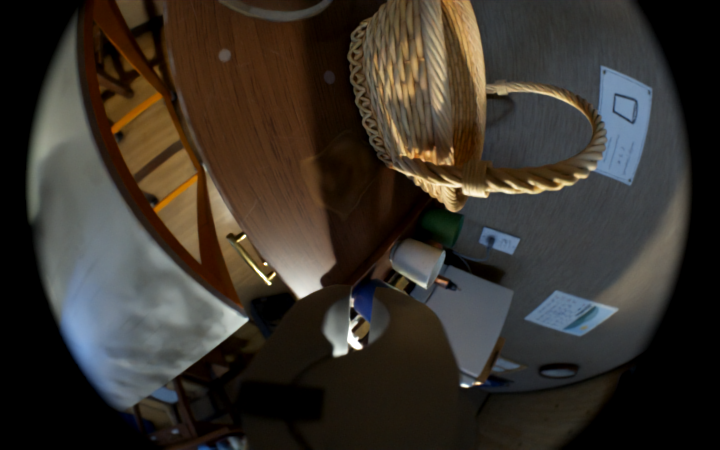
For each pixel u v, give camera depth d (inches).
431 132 4.87
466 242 21.29
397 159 6.11
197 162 20.46
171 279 2.89
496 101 11.85
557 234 11.61
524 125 10.98
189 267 3.67
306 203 6.79
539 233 13.29
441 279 15.03
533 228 13.70
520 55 8.43
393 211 11.65
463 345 11.86
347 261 9.46
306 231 7.07
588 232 8.57
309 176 6.62
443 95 3.88
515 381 26.41
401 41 3.92
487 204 16.94
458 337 12.73
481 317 13.56
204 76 3.27
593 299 7.82
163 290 2.67
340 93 6.65
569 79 6.33
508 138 12.55
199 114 3.50
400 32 3.87
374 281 10.15
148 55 12.57
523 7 5.90
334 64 6.07
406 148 6.40
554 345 13.46
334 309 3.25
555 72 6.99
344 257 9.19
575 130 7.60
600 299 6.82
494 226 17.32
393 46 4.24
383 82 5.36
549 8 4.40
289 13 3.43
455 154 10.52
